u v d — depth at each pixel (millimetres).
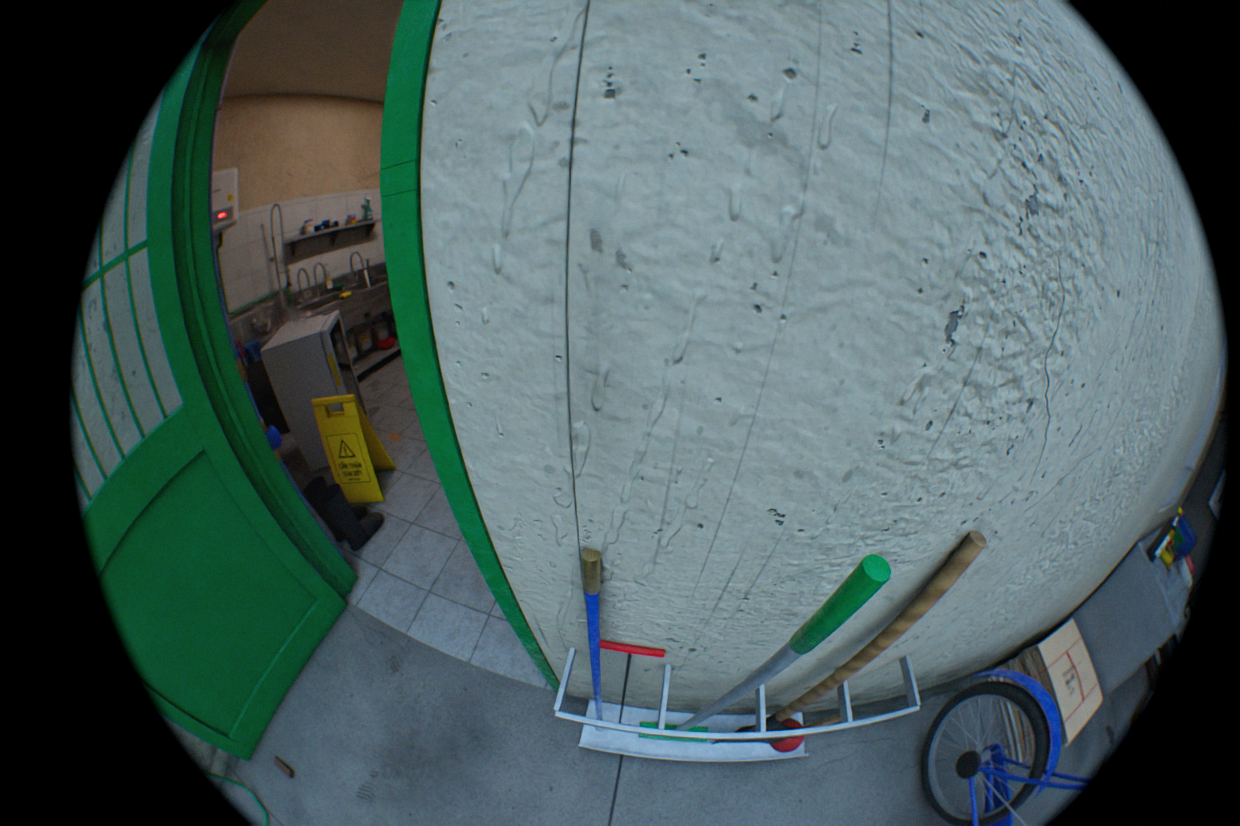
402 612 994
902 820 321
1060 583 380
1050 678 374
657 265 197
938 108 111
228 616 355
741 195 169
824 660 501
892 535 295
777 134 147
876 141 136
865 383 217
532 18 115
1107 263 102
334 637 782
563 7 111
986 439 223
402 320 232
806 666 520
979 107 97
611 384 244
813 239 176
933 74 98
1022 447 219
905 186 146
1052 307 149
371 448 1510
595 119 154
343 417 1261
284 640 564
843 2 86
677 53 128
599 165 169
